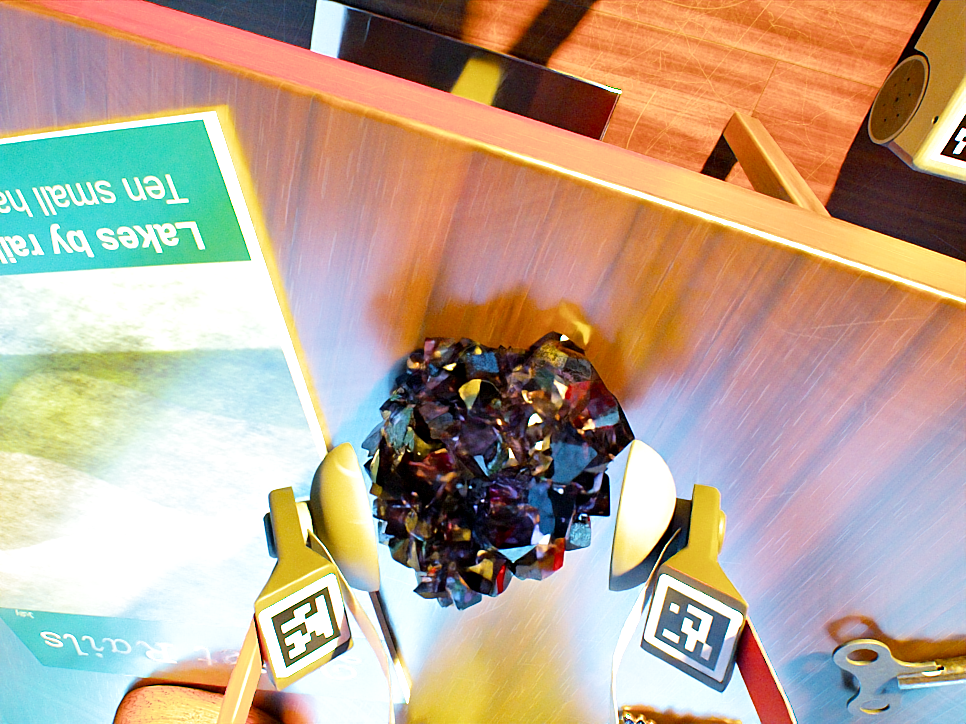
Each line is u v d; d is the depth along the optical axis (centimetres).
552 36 81.5
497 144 16.1
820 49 77.7
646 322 18.1
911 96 72.2
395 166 16.6
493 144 16.1
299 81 16.0
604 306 18.0
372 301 19.1
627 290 17.6
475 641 28.7
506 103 86.0
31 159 17.4
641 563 16.1
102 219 18.2
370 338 19.9
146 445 23.7
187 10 86.0
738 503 21.6
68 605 31.6
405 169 16.6
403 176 16.7
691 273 17.1
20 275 19.9
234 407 21.8
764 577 23.5
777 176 65.7
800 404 18.9
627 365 19.1
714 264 16.8
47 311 20.6
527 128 17.6
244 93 16.1
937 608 23.1
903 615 23.6
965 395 17.9
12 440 24.8
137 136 16.5
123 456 24.3
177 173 17.0
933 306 16.6
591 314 18.2
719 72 81.0
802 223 17.5
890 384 18.1
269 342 19.9
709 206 16.6
